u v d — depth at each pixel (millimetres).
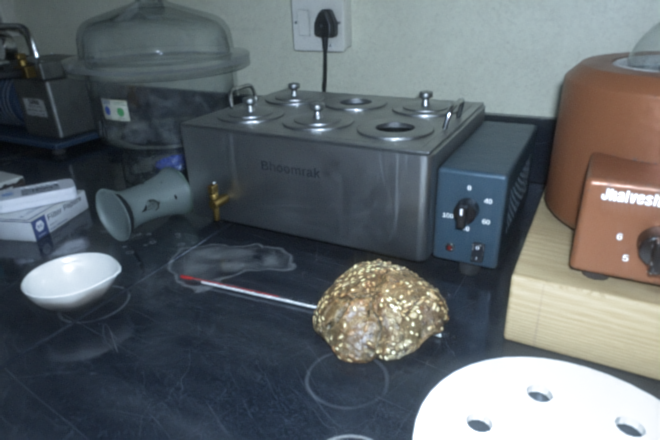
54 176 883
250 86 733
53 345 460
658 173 376
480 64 779
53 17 1173
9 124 1102
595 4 684
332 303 446
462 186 510
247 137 588
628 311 387
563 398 373
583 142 439
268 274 560
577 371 398
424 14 789
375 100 708
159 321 487
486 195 502
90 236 662
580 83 437
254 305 506
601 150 424
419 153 501
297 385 403
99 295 492
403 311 431
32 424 377
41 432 370
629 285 401
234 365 427
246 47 963
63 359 442
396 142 528
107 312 504
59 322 491
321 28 812
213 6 962
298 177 576
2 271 585
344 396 391
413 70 831
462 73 797
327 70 903
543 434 345
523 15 728
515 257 578
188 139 633
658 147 391
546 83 747
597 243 388
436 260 577
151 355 442
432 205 526
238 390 400
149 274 570
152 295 529
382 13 819
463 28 771
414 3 790
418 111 637
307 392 396
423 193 512
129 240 648
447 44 791
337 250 606
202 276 561
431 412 364
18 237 654
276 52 937
